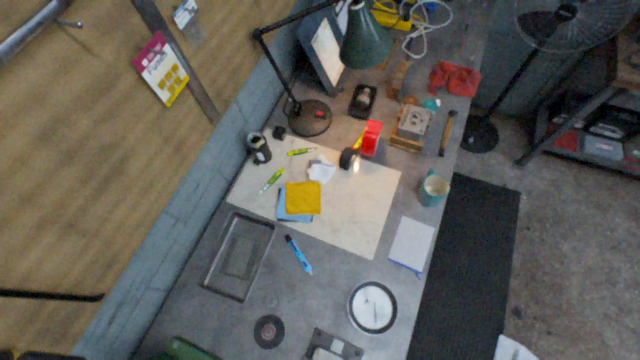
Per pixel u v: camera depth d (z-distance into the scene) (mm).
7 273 474
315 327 878
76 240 569
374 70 1279
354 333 864
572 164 1995
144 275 816
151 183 703
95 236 606
